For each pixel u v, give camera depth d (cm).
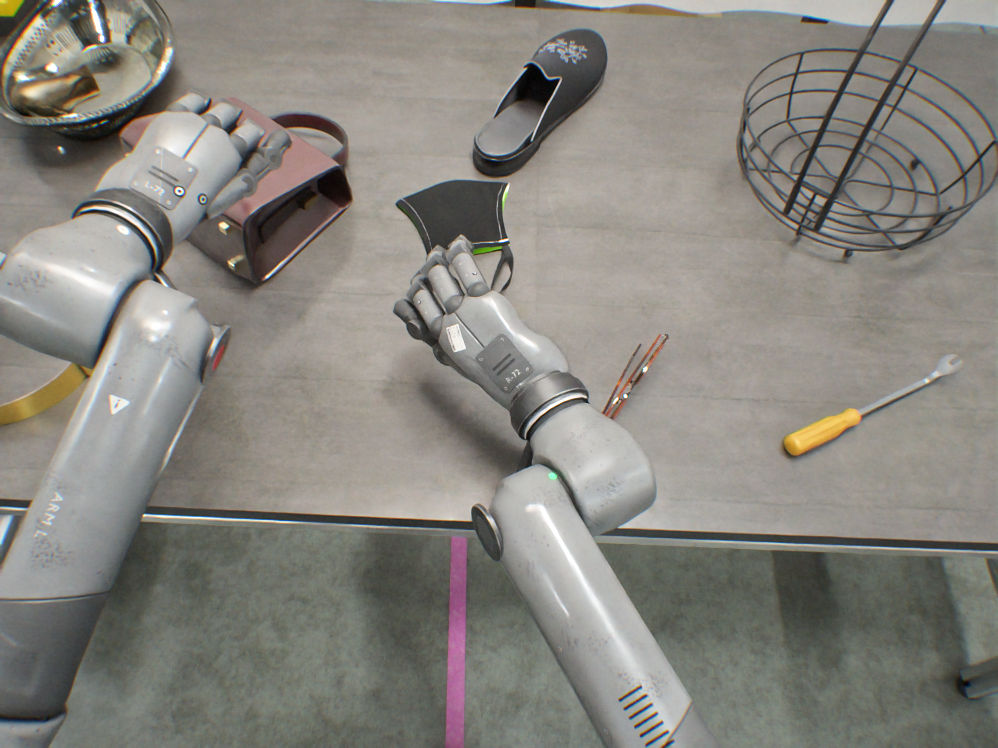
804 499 69.0
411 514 67.2
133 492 45.2
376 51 103.8
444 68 102.1
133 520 45.9
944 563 144.9
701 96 100.5
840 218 88.8
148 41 100.3
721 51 106.1
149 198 52.1
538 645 134.6
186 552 141.9
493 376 60.8
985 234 88.2
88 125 87.7
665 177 91.7
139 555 141.3
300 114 90.4
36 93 87.3
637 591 140.4
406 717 127.5
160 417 45.7
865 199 90.7
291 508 67.1
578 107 97.8
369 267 82.6
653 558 143.9
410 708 128.3
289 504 67.3
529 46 105.4
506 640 134.9
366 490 68.3
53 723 43.3
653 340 78.3
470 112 97.2
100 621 134.5
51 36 98.9
